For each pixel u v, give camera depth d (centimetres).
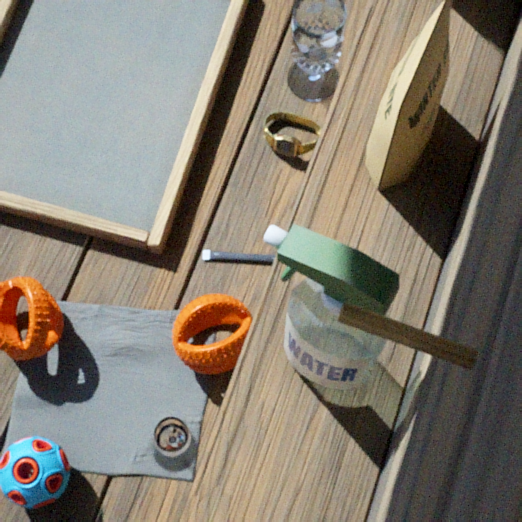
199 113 131.0
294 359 84.1
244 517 83.2
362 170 94.2
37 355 119.0
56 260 127.4
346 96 96.9
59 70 136.1
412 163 91.3
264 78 136.6
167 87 135.1
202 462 85.0
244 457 84.9
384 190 93.4
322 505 83.5
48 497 111.8
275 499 83.7
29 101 134.5
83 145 132.2
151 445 119.1
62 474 112.5
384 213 92.6
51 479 116.6
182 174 128.0
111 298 125.6
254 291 125.8
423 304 89.6
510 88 80.5
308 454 85.0
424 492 51.3
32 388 121.0
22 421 120.2
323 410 86.3
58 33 138.2
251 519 83.2
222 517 83.2
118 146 132.1
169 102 134.3
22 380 121.7
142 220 128.4
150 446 119.1
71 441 119.4
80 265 128.1
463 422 45.5
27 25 138.7
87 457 118.7
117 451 118.9
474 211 76.7
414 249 91.4
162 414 120.4
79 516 116.4
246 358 87.9
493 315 47.1
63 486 113.2
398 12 100.2
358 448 85.1
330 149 94.9
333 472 84.5
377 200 93.1
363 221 92.4
